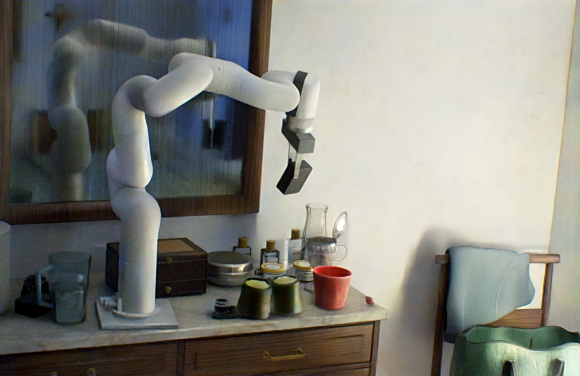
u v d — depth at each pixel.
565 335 3.734
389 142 3.703
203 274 3.230
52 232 3.304
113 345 2.919
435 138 3.773
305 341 3.149
